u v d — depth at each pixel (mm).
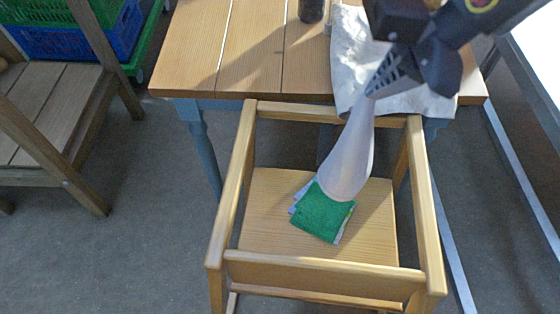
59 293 1244
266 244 782
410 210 1407
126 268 1288
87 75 1393
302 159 1549
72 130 1239
